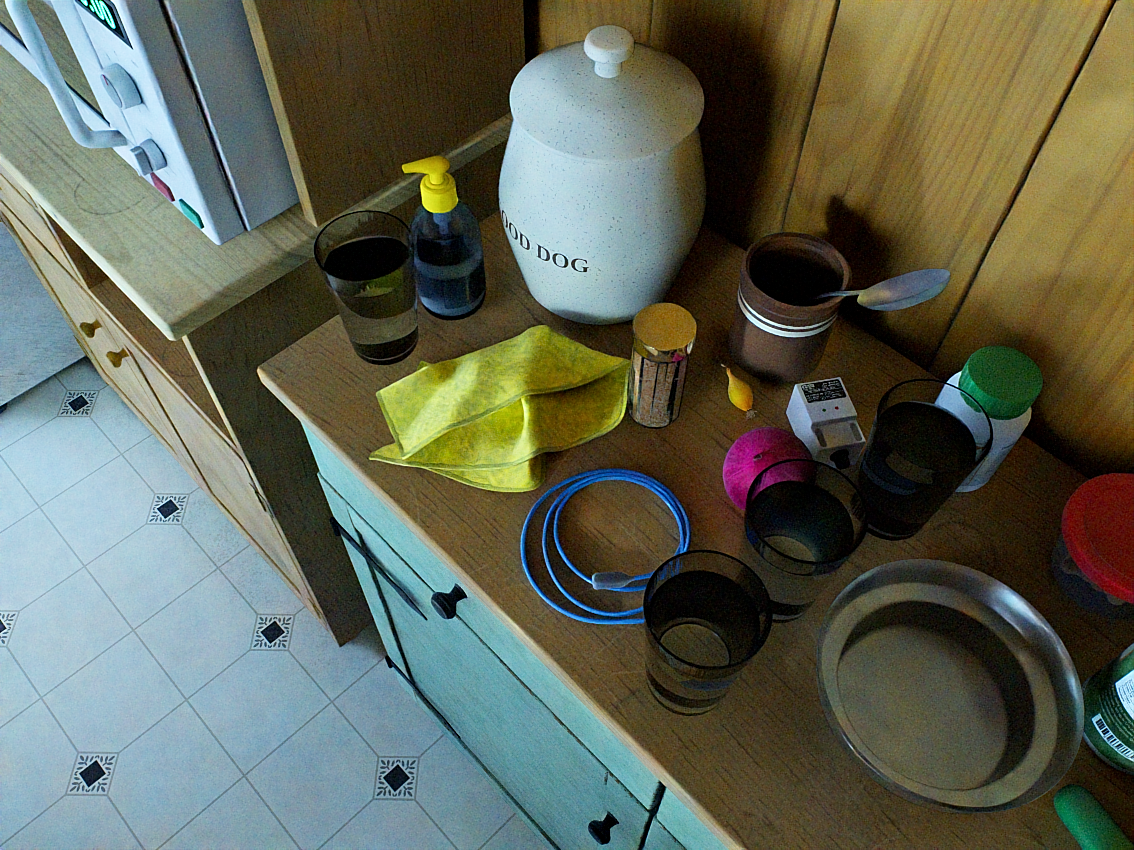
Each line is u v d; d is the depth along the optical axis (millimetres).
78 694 1563
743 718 679
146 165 866
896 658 702
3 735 1525
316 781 1486
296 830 1445
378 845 1433
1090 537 692
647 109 728
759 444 734
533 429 783
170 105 788
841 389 795
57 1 825
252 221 923
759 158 888
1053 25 624
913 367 859
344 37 835
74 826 1447
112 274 922
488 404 802
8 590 1668
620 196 751
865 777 656
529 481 779
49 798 1470
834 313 790
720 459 803
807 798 648
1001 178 716
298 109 847
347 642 1615
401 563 951
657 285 845
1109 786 653
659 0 864
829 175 838
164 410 1429
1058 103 654
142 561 1701
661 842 833
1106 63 613
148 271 917
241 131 852
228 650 1607
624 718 678
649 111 729
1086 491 712
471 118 1014
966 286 802
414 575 939
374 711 1549
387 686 1572
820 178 847
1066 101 649
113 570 1690
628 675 696
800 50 782
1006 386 698
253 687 1571
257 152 878
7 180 1215
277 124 875
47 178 992
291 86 827
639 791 789
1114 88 619
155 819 1453
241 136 855
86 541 1723
